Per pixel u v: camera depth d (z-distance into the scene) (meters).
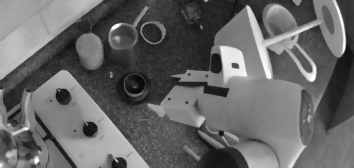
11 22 0.578
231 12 0.679
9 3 0.531
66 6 0.649
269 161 0.284
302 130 0.241
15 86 0.754
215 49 0.389
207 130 0.582
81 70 0.729
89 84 0.713
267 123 0.286
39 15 0.617
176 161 0.608
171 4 0.727
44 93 0.725
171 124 0.636
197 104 0.431
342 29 0.325
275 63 0.606
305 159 1.183
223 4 0.691
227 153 0.291
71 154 0.663
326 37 0.452
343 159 1.033
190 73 0.495
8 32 0.597
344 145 1.060
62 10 0.652
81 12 0.706
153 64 0.690
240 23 0.500
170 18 0.716
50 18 0.649
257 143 0.313
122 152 0.638
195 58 0.668
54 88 0.723
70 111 0.696
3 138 0.453
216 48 0.386
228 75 0.373
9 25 0.581
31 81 0.751
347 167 0.984
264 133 0.296
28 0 0.557
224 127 0.372
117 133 0.654
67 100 0.683
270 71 0.567
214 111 0.378
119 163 0.597
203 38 0.678
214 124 0.391
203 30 0.684
